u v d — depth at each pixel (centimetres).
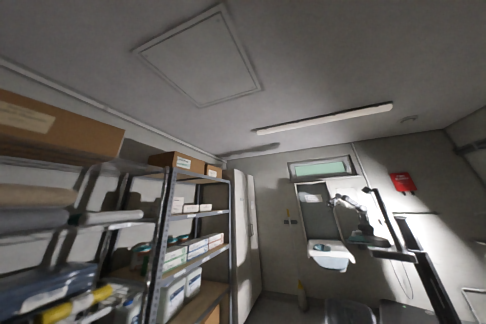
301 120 154.0
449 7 67.1
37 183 80.6
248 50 82.3
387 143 205.6
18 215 51.6
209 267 157.6
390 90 118.0
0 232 49.0
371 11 67.3
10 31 69.1
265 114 143.2
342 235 176.1
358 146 216.8
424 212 167.7
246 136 189.0
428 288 113.4
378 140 210.8
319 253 136.6
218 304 135.2
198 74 95.7
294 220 207.7
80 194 94.8
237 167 274.1
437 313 108.6
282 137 196.5
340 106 135.7
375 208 183.8
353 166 214.2
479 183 161.4
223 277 149.3
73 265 73.2
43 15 63.9
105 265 97.1
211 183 193.4
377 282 160.0
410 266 156.2
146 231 126.3
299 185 223.9
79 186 95.1
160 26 69.6
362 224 164.5
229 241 155.1
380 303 140.0
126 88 104.9
